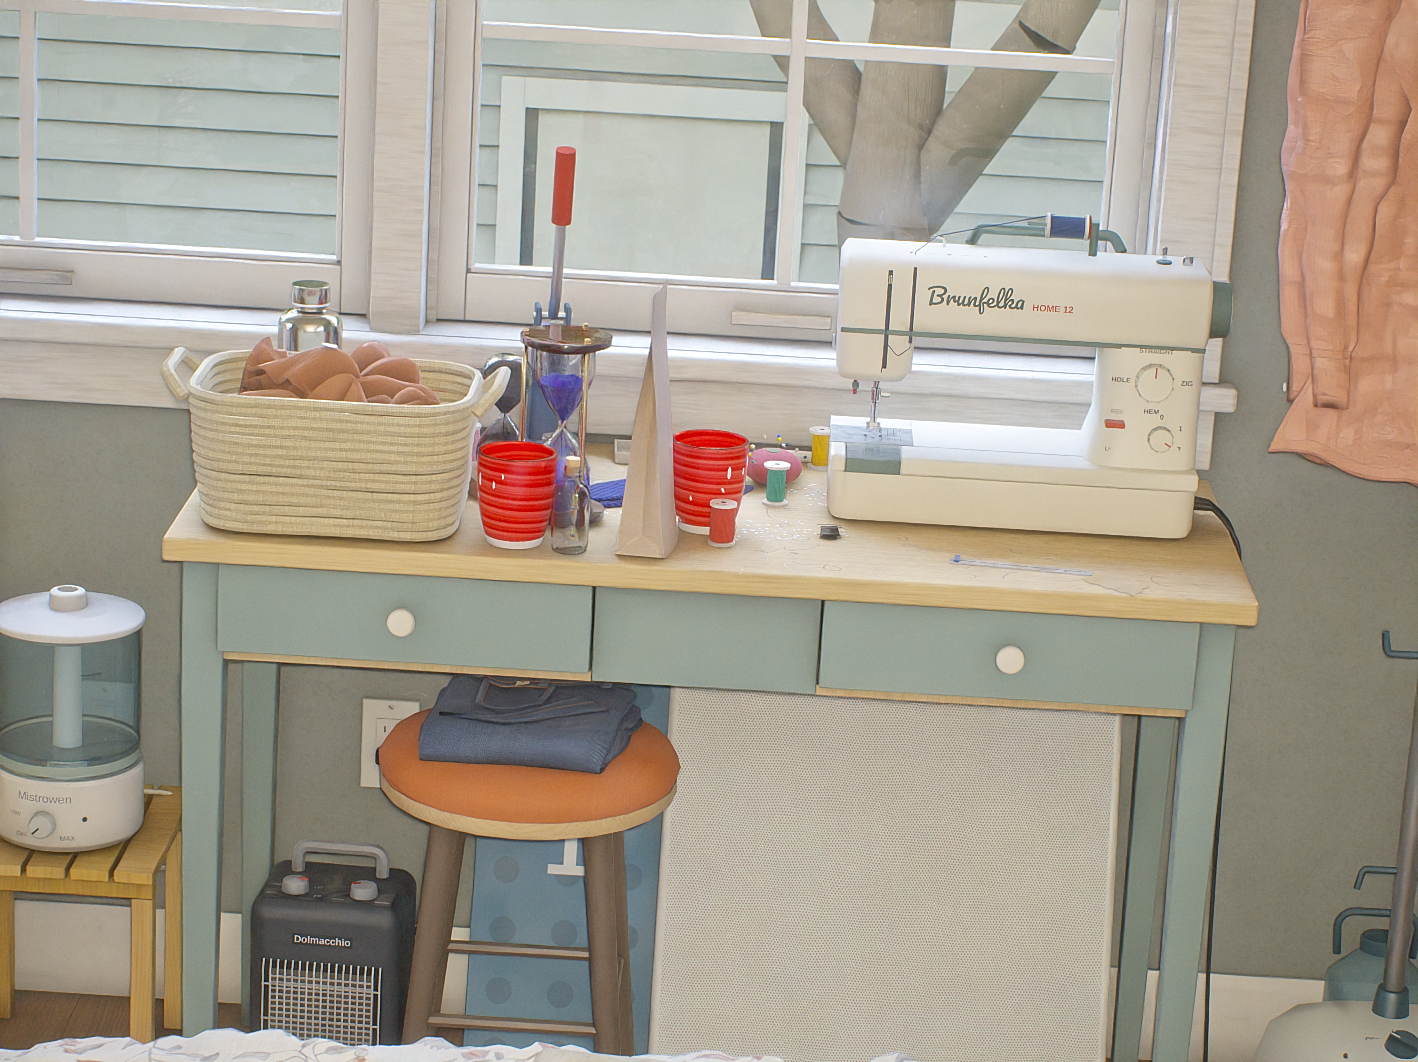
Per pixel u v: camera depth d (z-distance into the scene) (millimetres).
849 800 4150
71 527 4206
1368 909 4163
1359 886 4013
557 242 3925
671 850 4143
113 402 4143
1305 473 4141
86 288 4204
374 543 3682
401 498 3659
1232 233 4047
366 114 4135
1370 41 3660
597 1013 3840
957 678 3691
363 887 4030
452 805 3741
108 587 4225
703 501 3759
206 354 4124
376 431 3632
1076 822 4143
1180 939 3780
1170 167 4032
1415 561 4167
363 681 4249
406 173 4078
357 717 4262
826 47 4105
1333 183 3697
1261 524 4160
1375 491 4145
